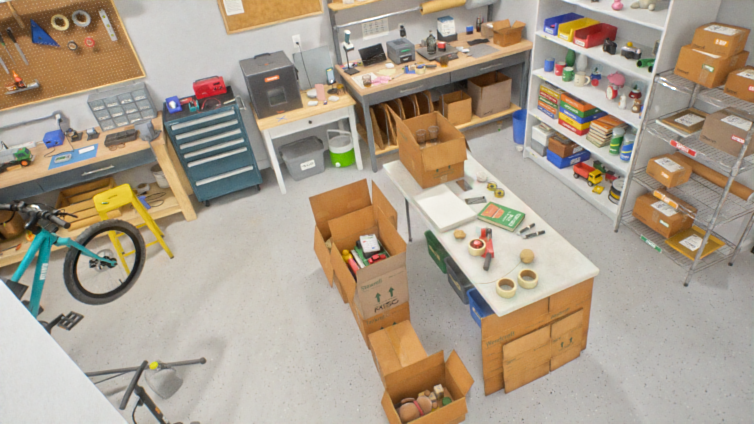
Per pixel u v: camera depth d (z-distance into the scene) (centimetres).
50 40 359.8
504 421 256.8
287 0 414.7
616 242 354.0
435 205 290.6
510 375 262.6
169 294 363.2
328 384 286.6
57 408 65.3
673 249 342.1
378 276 266.9
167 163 397.9
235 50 422.2
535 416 257.1
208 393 290.9
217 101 411.5
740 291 306.7
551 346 265.2
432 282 342.8
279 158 496.4
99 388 302.6
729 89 254.8
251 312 339.3
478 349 294.2
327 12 434.8
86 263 404.2
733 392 255.4
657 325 293.6
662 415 250.0
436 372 263.4
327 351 305.6
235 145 420.3
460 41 476.6
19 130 391.5
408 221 367.0
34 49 363.3
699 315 295.9
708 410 249.4
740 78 247.7
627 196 350.6
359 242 296.1
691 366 269.8
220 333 327.2
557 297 250.7
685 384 261.9
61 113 392.5
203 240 411.3
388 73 431.0
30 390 60.7
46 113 392.3
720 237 329.5
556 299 251.2
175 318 342.9
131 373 309.0
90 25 368.6
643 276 325.4
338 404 275.5
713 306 300.0
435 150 294.7
